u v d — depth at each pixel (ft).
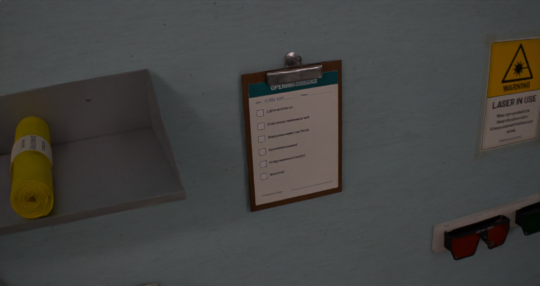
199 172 3.150
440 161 3.693
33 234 2.952
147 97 2.888
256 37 2.976
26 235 2.940
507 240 4.231
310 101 3.170
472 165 3.806
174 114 2.982
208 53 2.923
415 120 3.505
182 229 3.245
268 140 3.172
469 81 3.540
